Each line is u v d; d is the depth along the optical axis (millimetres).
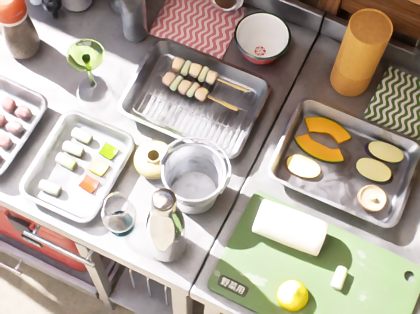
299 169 1438
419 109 1511
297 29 1592
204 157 1384
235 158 1460
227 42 1571
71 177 1431
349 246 1376
